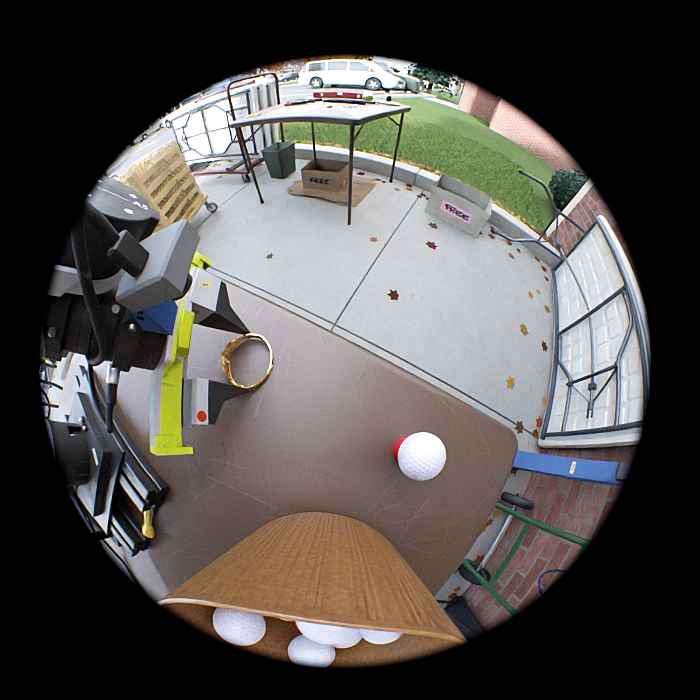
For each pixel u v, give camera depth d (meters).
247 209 1.274
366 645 0.078
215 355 0.231
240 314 0.245
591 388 0.554
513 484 0.796
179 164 0.734
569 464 0.473
